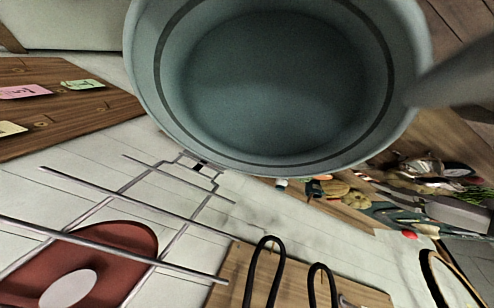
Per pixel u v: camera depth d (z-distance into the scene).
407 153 0.317
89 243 0.164
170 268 0.184
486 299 0.925
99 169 0.382
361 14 0.116
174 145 0.542
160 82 0.264
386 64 0.142
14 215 0.273
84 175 0.359
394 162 0.351
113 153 0.422
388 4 0.086
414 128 0.265
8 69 0.409
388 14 0.097
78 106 0.441
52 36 0.496
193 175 0.504
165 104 0.311
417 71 0.107
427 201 0.256
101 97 0.498
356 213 0.718
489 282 0.960
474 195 0.311
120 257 0.178
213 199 0.486
